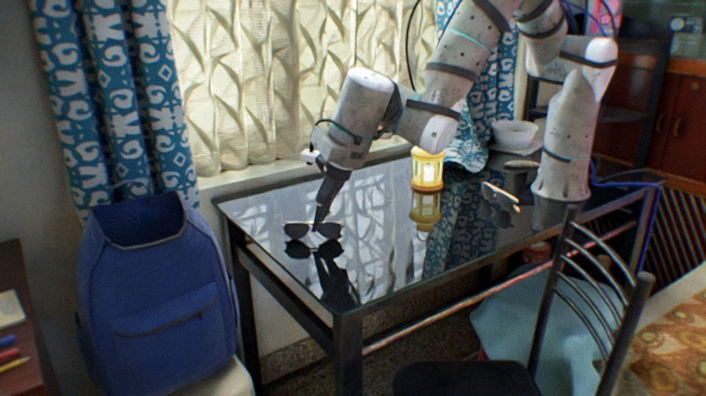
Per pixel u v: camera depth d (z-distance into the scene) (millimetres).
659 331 1478
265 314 1722
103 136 1235
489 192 1383
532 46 1272
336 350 1024
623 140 2215
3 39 1075
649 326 1506
